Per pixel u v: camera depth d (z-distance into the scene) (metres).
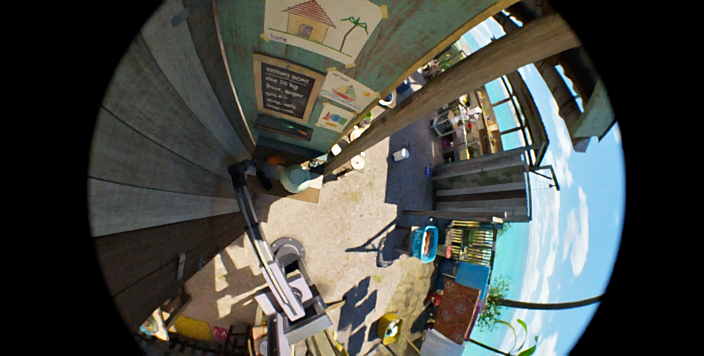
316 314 0.738
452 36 0.241
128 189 0.111
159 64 0.099
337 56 0.379
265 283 1.540
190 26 0.113
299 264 1.493
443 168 3.043
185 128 0.290
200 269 0.449
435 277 3.146
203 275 1.163
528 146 1.523
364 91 0.529
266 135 0.998
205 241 0.534
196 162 0.403
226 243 0.845
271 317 0.664
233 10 0.170
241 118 0.729
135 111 0.091
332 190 2.128
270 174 1.026
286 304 0.619
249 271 1.471
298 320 0.771
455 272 2.790
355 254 2.194
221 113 0.488
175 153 0.279
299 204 1.888
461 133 3.154
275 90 0.517
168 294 0.209
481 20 0.164
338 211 2.139
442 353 1.210
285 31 0.281
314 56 0.382
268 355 0.392
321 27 0.278
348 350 1.896
